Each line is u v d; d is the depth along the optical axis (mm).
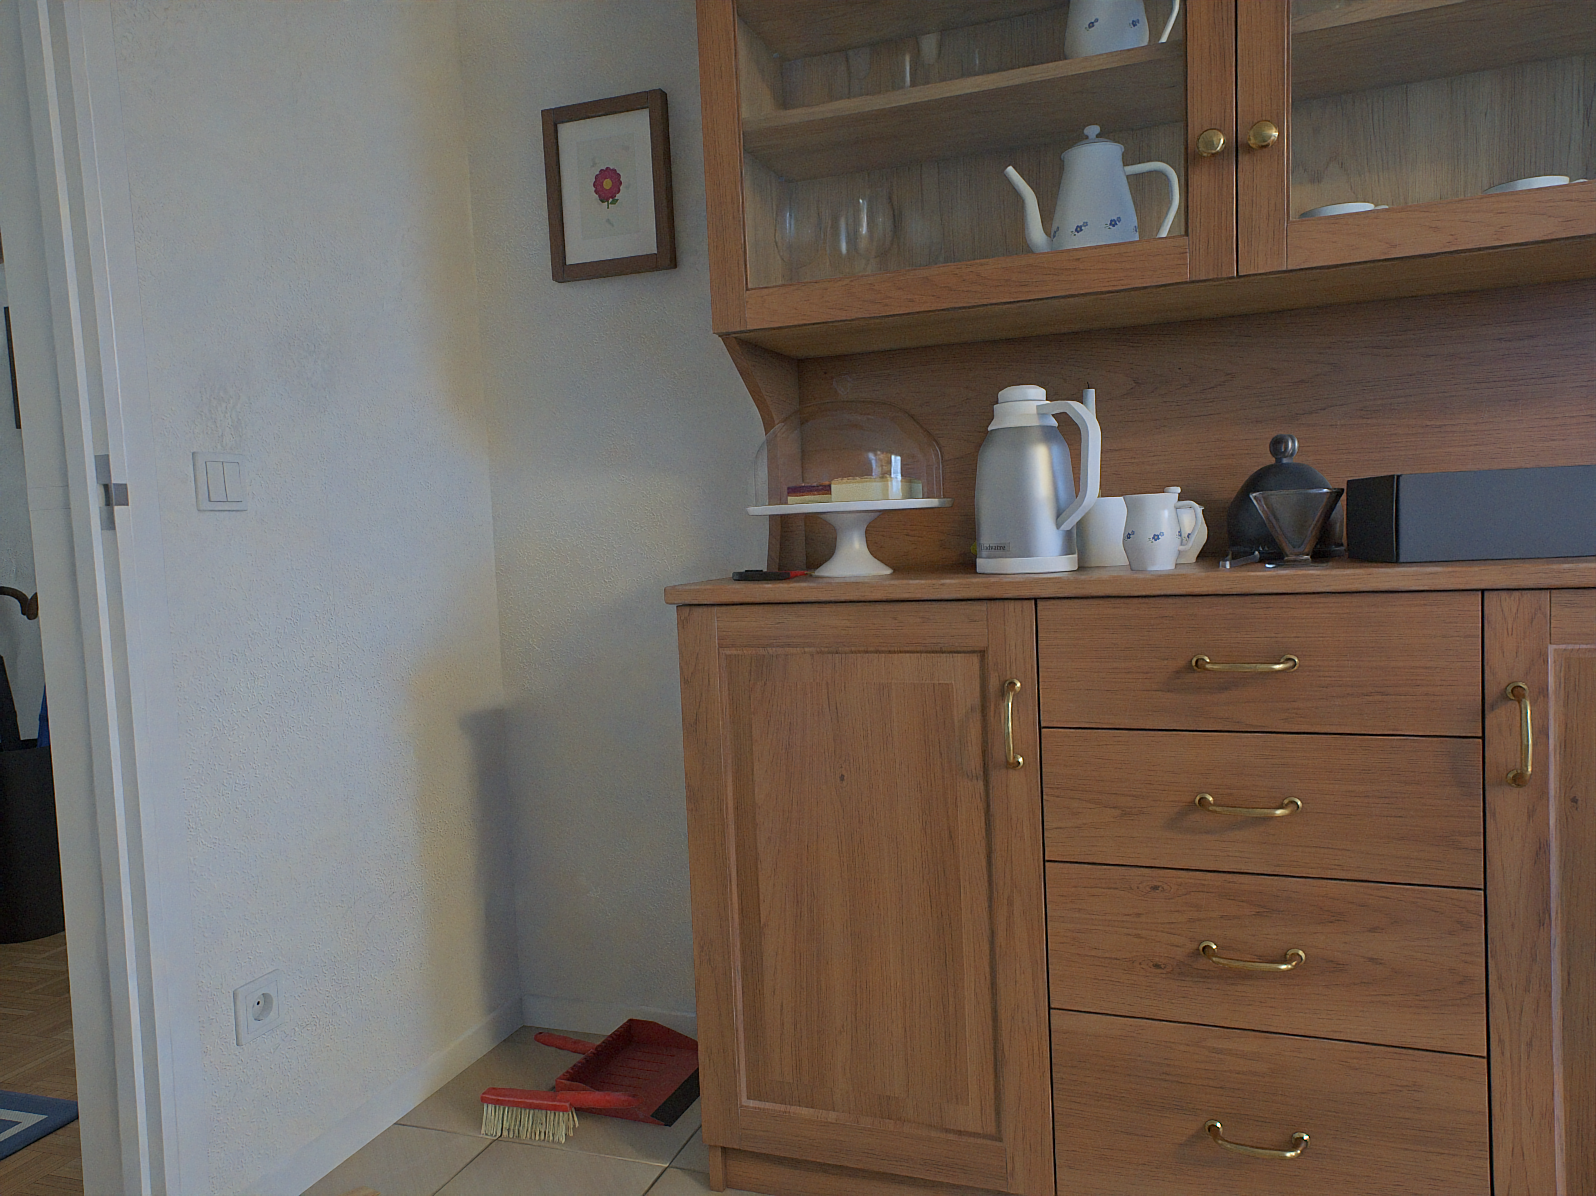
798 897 1562
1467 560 1343
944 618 1462
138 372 1481
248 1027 1632
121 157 1468
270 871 1682
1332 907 1336
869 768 1513
